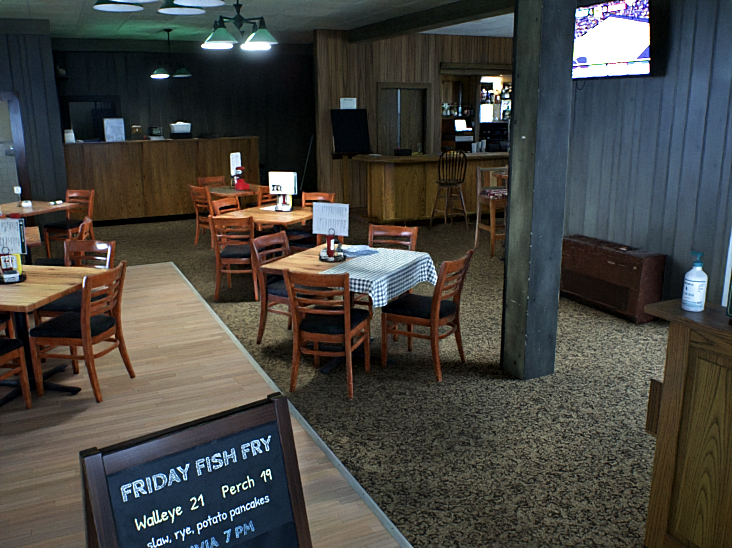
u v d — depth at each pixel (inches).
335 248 201.01
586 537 110.99
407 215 400.95
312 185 545.16
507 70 477.61
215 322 226.39
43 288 159.56
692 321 85.72
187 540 68.72
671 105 209.24
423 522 115.83
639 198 225.48
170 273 294.88
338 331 163.30
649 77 215.65
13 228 163.93
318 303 160.93
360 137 435.48
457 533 112.68
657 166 217.07
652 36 212.57
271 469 74.93
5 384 172.95
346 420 154.27
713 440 89.36
